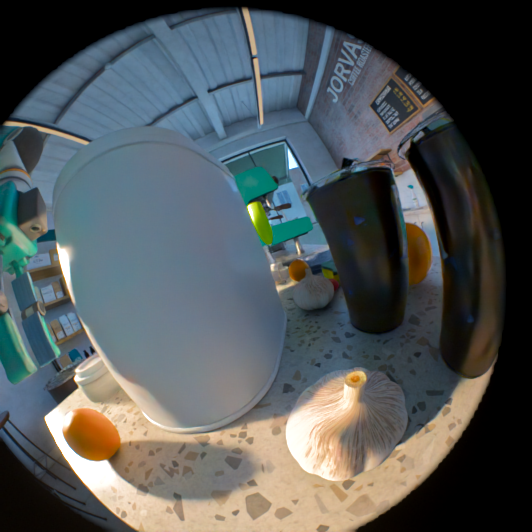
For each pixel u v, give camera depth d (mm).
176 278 77
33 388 483
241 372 94
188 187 86
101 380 144
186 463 57
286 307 245
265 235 357
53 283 996
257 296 124
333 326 147
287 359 134
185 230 82
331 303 193
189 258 82
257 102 1235
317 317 178
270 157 2986
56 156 962
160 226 74
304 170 2412
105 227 63
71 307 1284
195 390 80
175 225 78
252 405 95
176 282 77
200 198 92
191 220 85
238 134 2322
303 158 2266
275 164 3223
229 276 99
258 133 2282
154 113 1422
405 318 90
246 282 113
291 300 263
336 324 147
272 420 79
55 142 725
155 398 78
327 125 1579
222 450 65
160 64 522
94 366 149
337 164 2093
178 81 939
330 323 154
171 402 79
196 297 82
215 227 98
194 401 81
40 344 64
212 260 91
